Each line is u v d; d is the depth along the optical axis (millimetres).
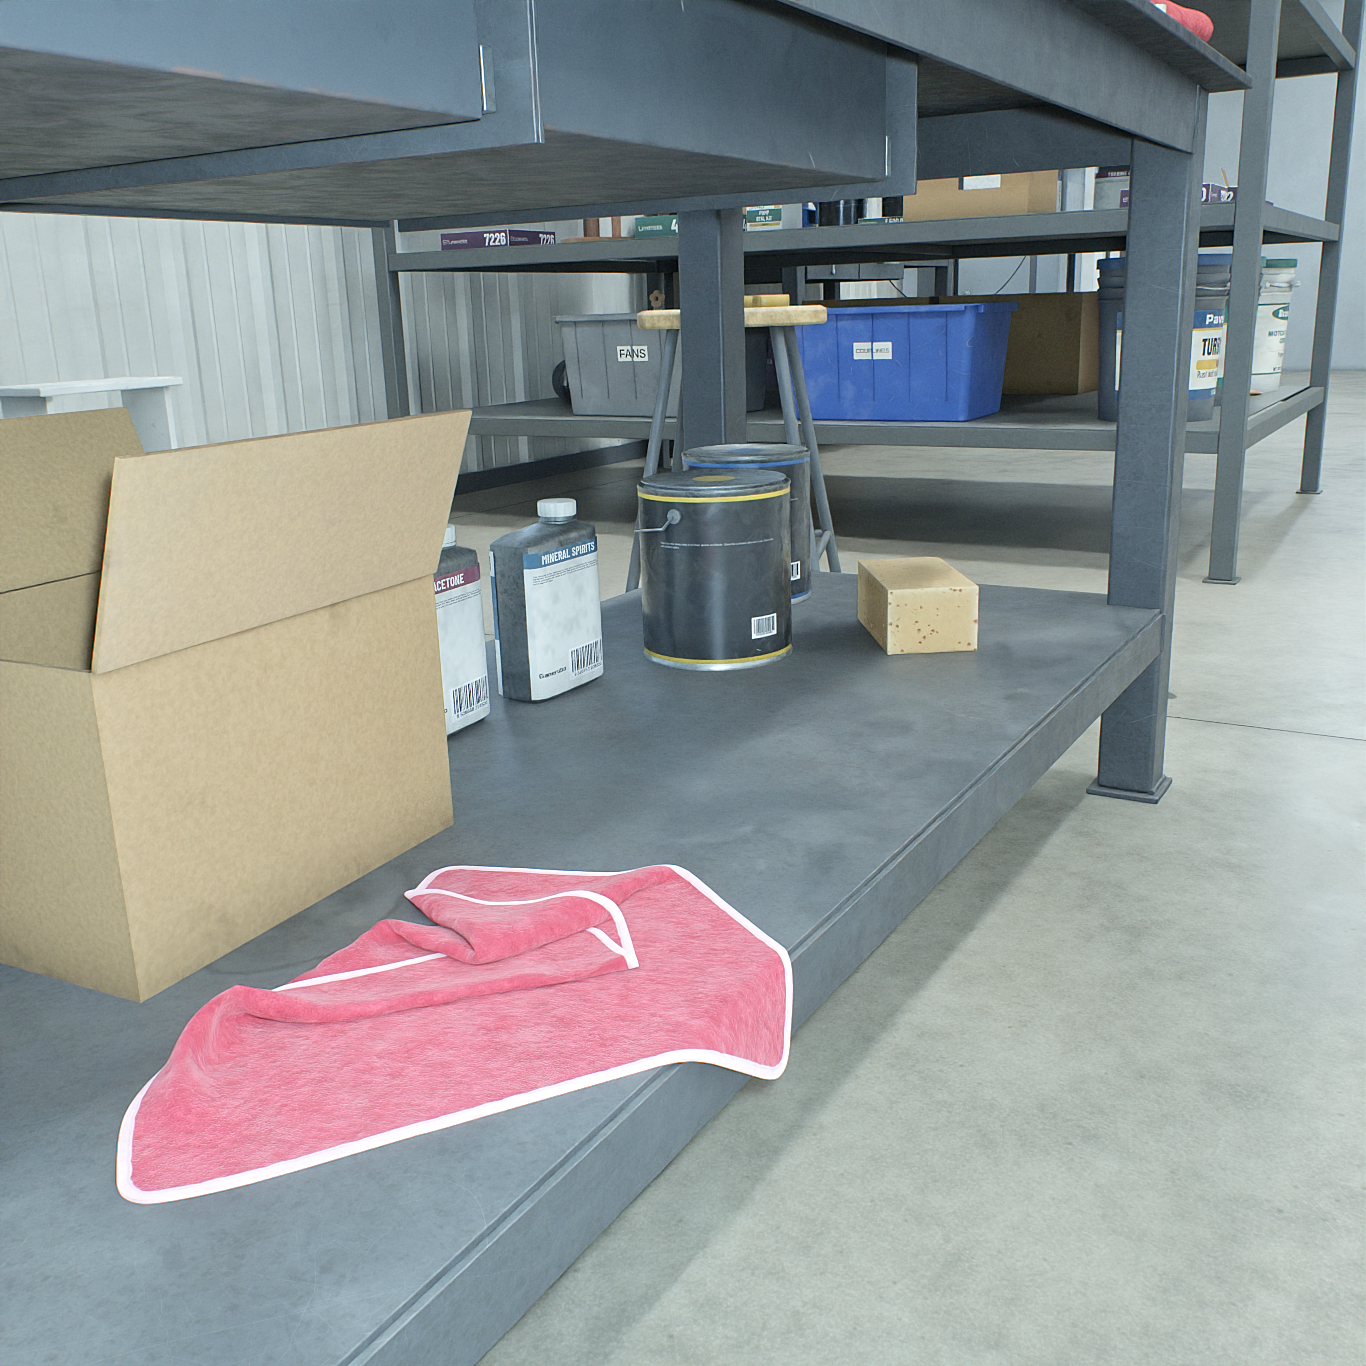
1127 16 1123
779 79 916
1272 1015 1201
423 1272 549
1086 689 1359
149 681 758
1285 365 10295
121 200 1041
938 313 3239
